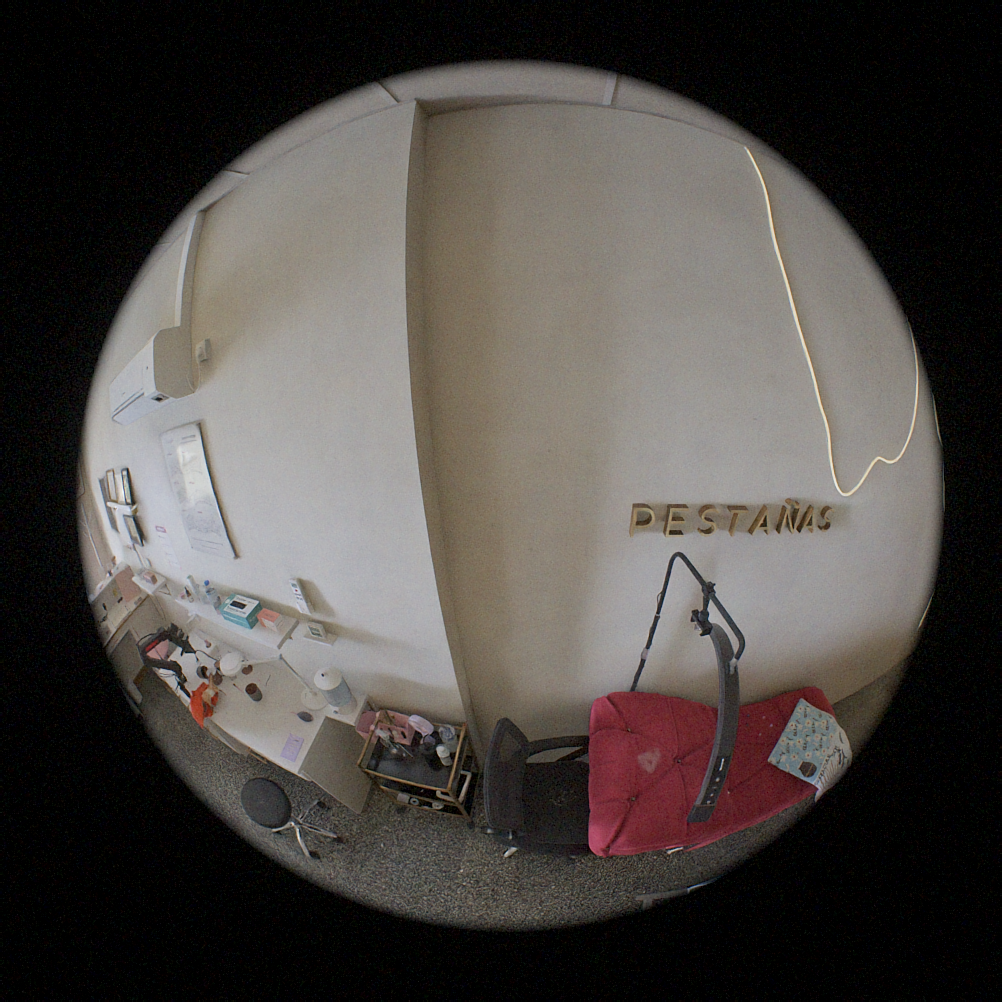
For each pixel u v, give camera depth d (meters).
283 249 0.660
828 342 0.678
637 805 0.739
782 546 0.979
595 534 1.040
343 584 1.092
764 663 1.222
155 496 1.132
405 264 0.683
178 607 1.542
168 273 0.650
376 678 1.305
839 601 1.046
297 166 0.525
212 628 1.494
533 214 0.697
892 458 0.750
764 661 1.217
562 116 0.523
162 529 1.220
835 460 0.824
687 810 0.687
